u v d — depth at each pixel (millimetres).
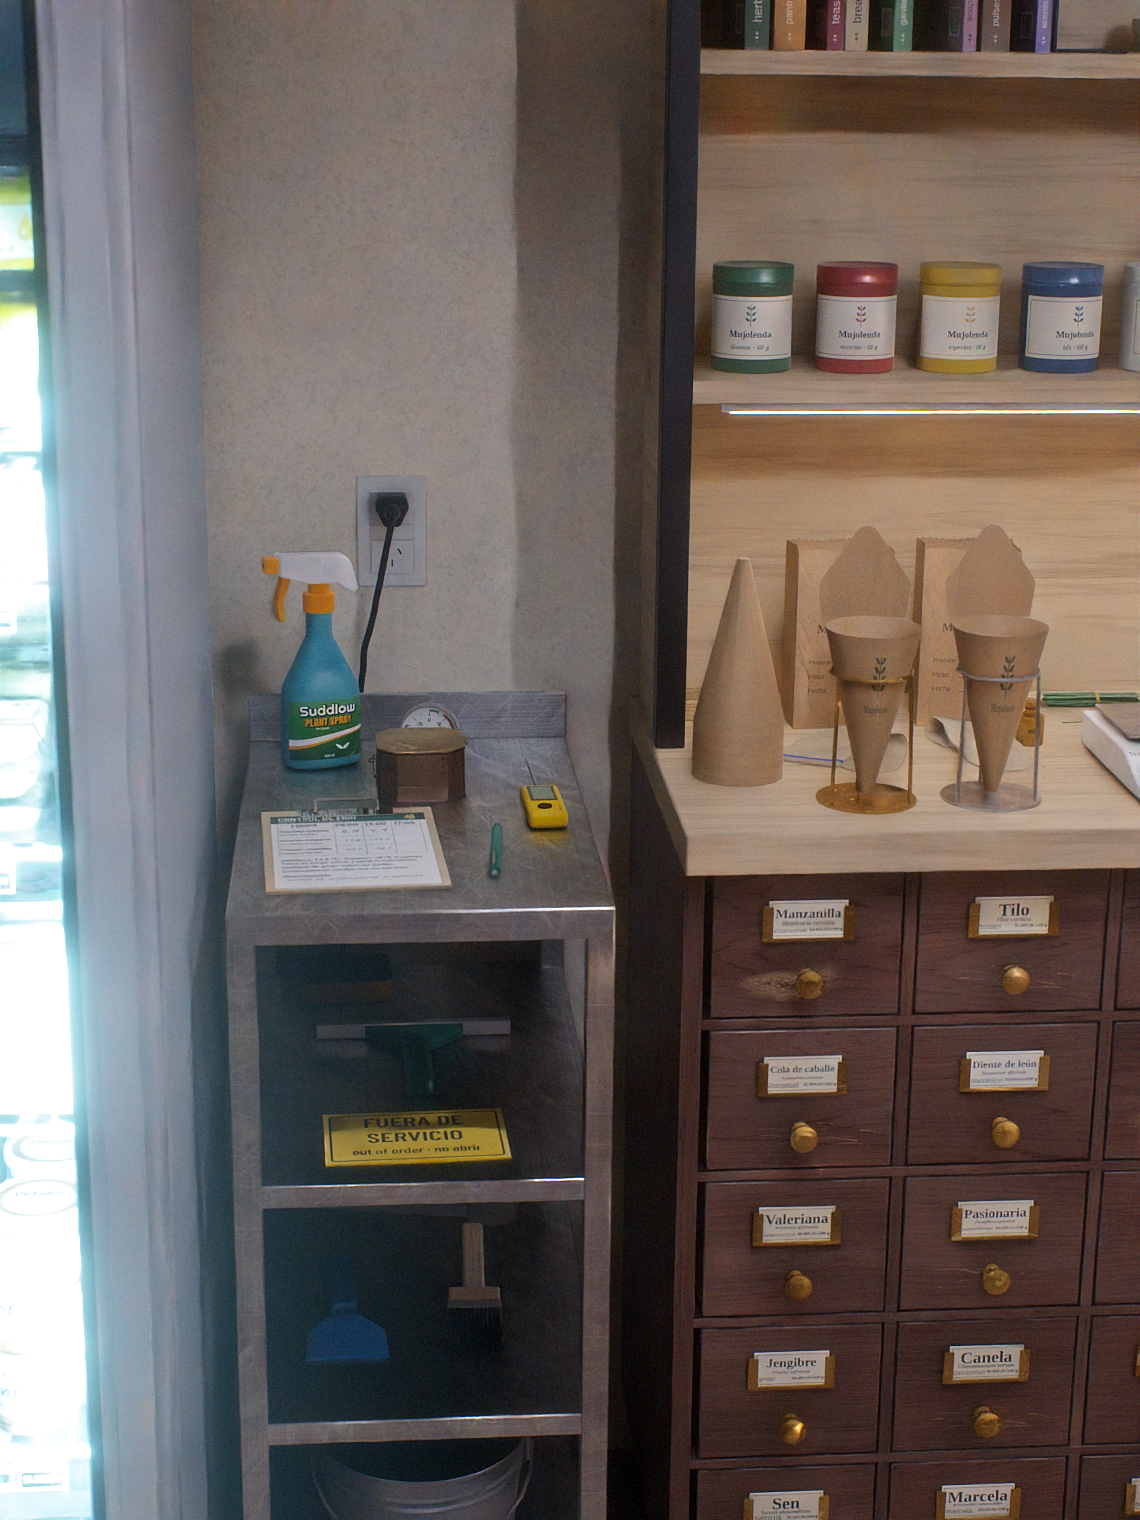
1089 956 2409
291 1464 2757
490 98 2601
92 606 1814
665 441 2480
